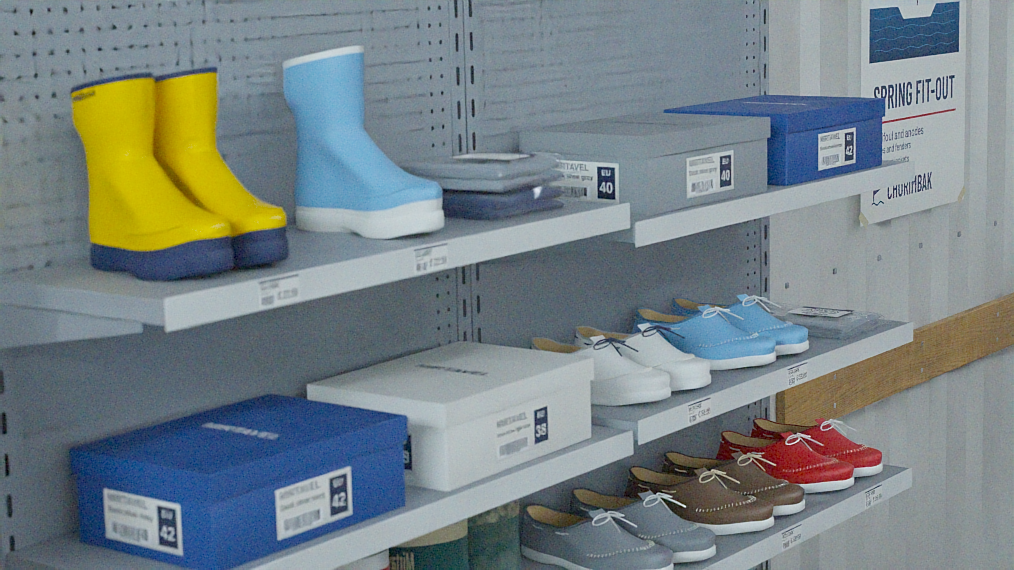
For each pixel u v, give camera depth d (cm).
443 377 270.2
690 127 299.7
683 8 343.4
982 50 457.6
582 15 319.9
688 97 347.0
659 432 291.8
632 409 295.3
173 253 223.0
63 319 223.7
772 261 386.1
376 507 246.0
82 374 242.9
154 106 230.1
